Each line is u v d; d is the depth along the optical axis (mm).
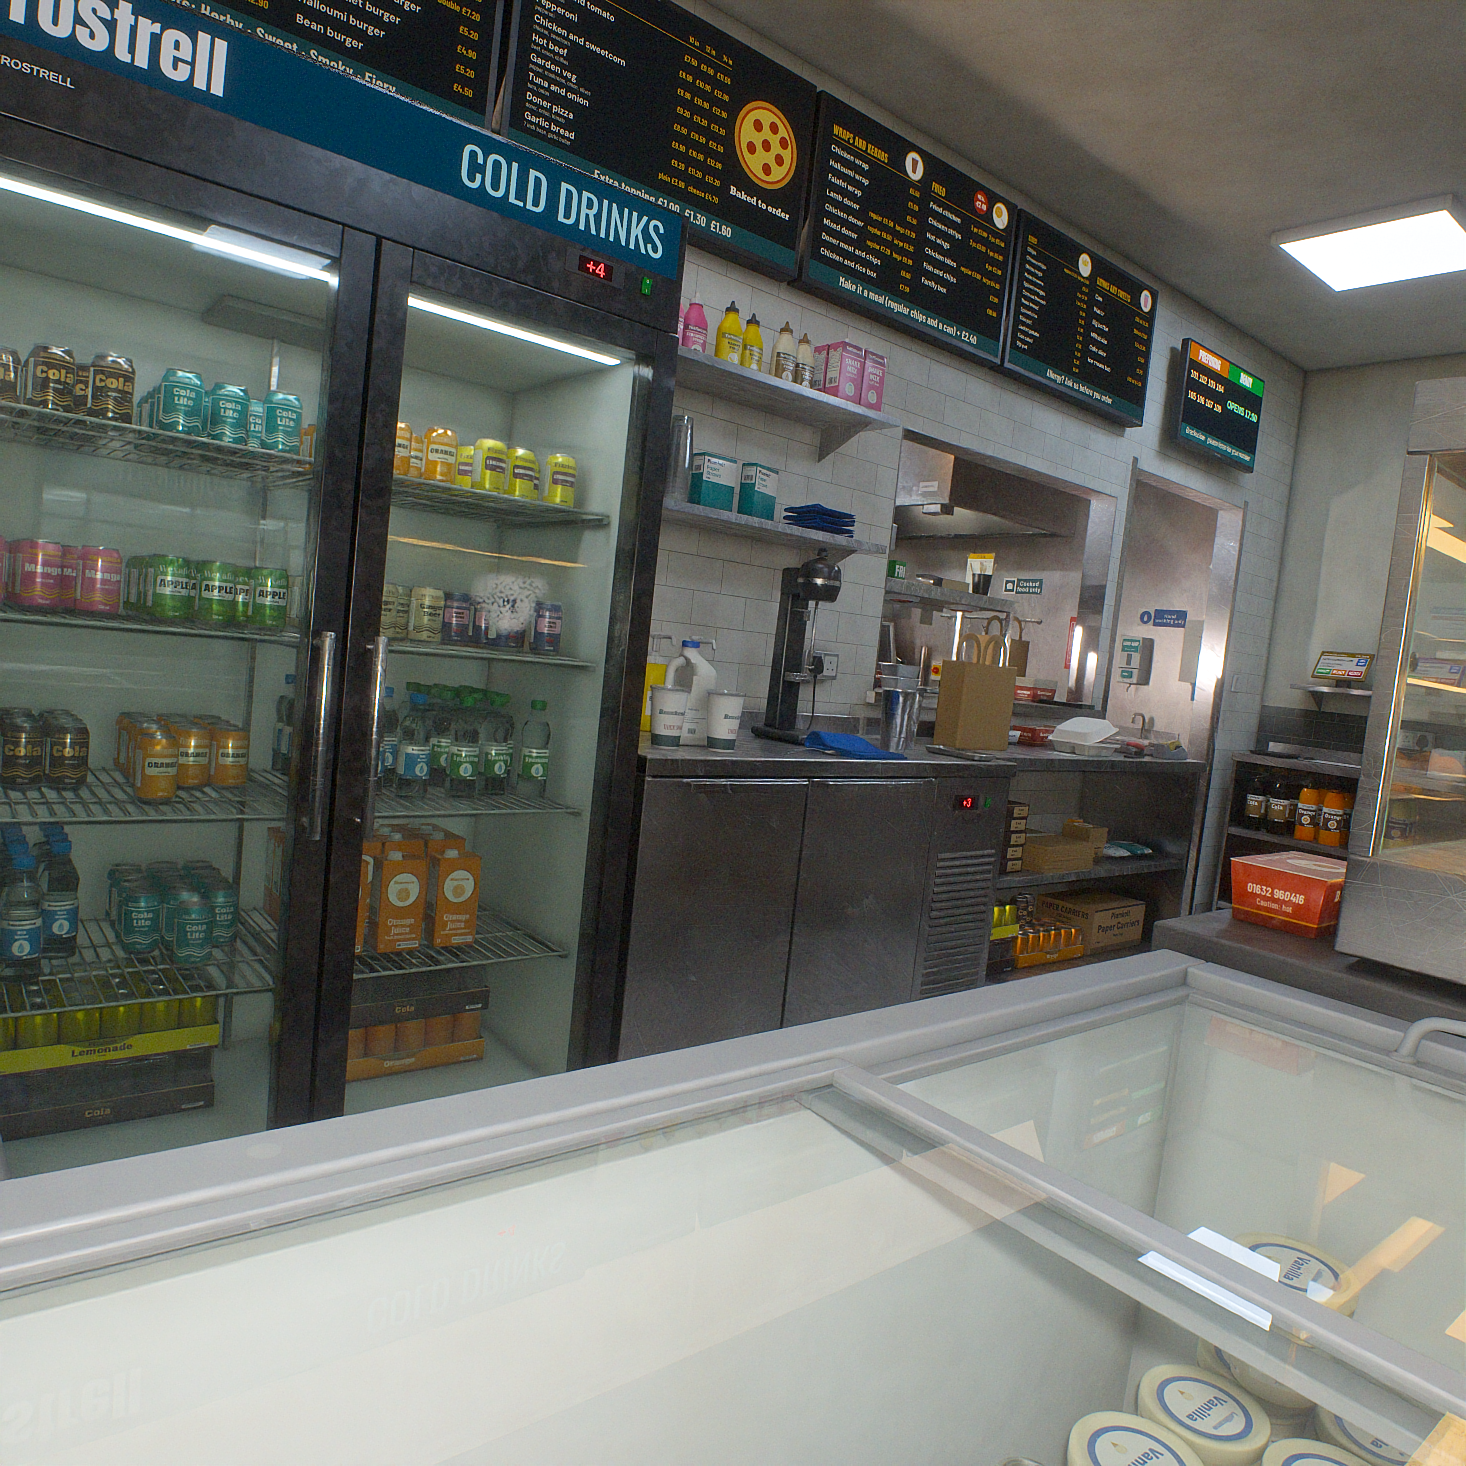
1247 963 1025
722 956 2385
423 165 1729
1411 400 4941
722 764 2306
